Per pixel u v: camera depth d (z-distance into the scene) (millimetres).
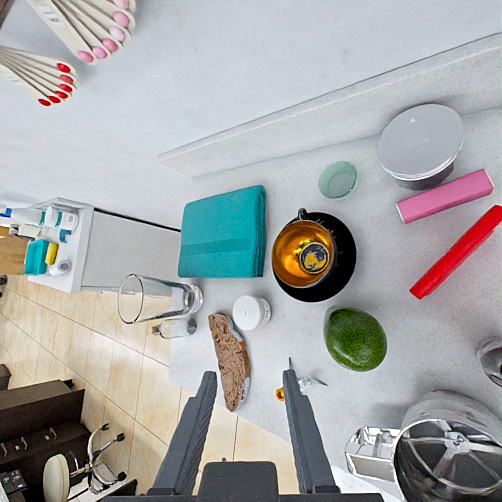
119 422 2257
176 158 535
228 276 476
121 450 2181
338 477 916
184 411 187
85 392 2709
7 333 4921
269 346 445
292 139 421
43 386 2696
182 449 154
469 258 301
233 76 323
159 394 1986
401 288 339
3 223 2101
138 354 2226
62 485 1813
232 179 556
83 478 2419
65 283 1113
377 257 362
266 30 259
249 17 248
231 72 317
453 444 279
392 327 339
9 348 4693
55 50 309
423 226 334
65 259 1153
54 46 304
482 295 290
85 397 2694
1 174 813
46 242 1296
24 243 3198
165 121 436
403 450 281
